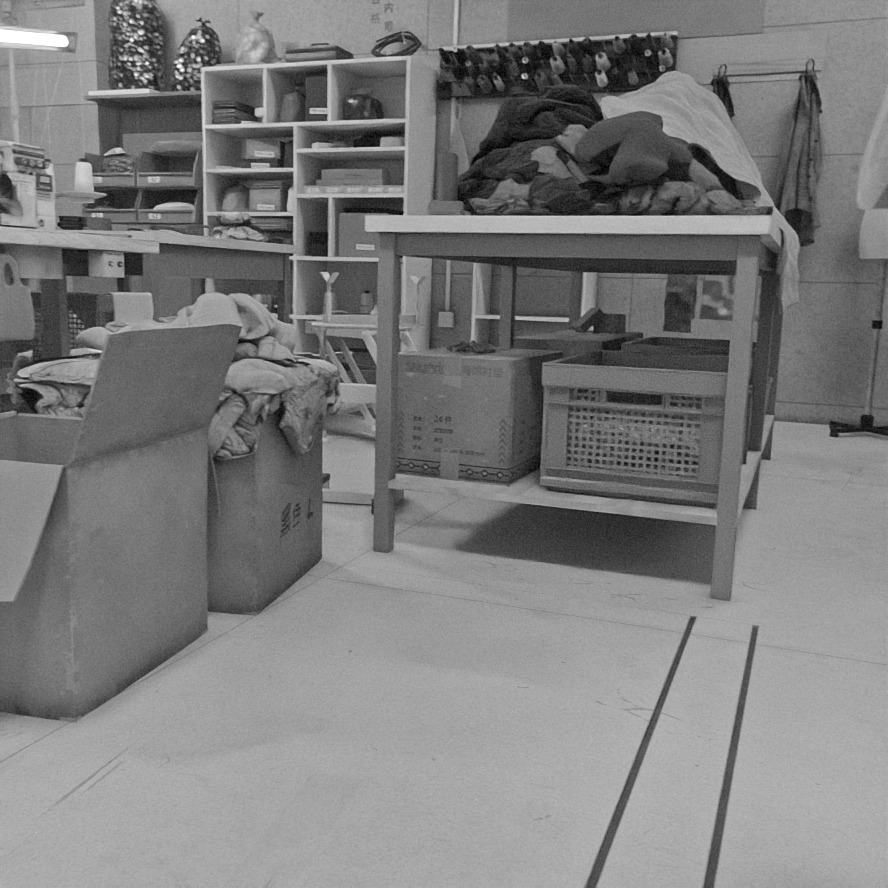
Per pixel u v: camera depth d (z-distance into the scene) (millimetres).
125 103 5939
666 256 2009
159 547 1567
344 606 1947
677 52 4905
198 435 1699
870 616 1989
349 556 2301
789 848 1152
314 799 1224
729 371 1988
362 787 1256
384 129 5325
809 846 1157
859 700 1576
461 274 5490
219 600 1887
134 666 1544
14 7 3016
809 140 4641
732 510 2025
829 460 3843
